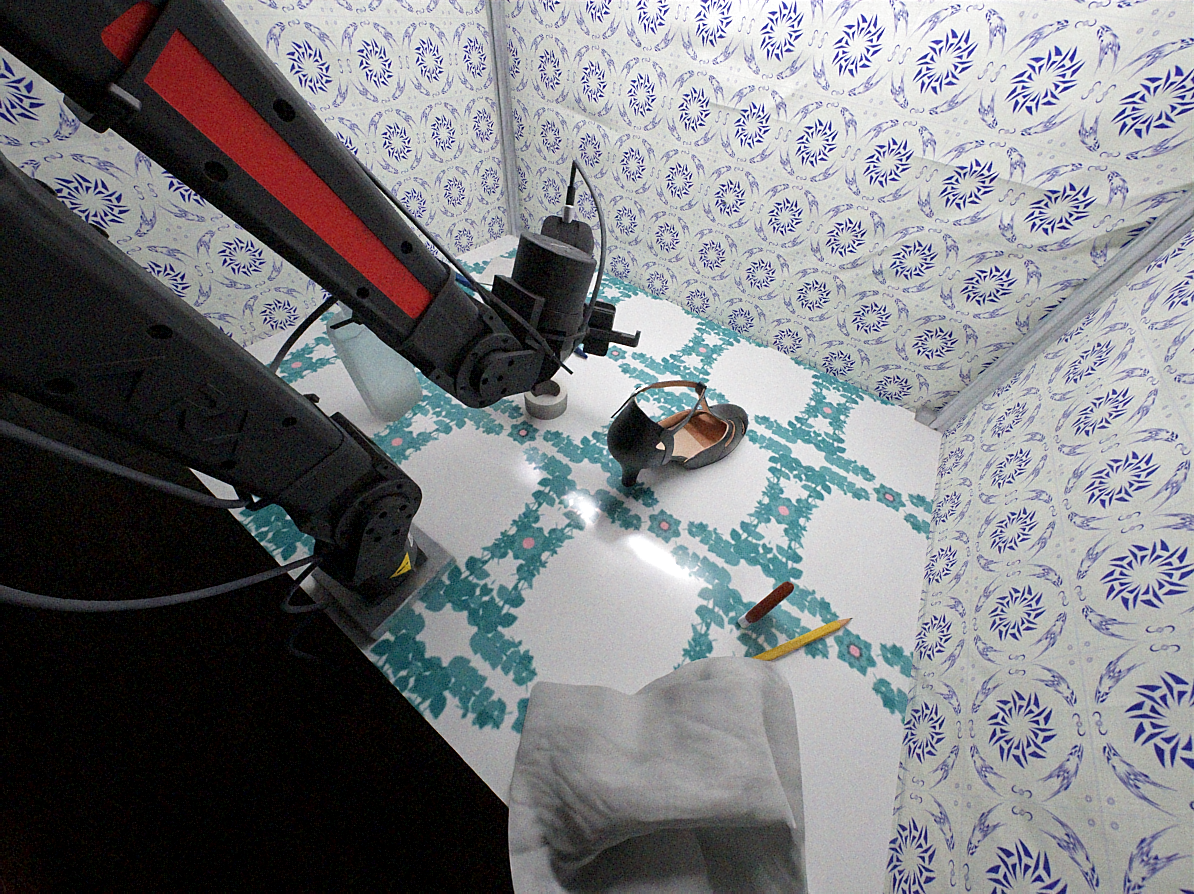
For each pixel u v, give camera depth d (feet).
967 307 1.540
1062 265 1.329
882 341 1.788
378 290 0.609
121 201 1.250
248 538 3.492
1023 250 1.360
